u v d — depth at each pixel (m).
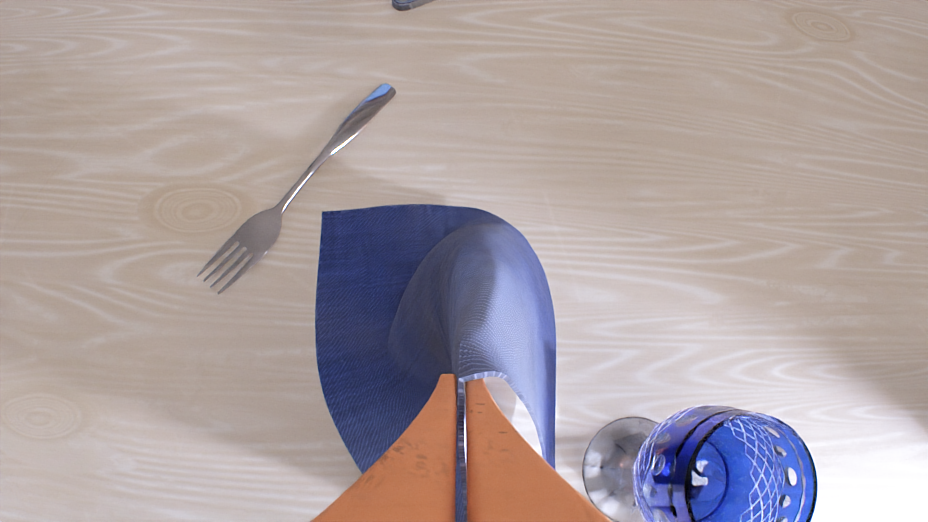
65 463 0.332
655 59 0.447
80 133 0.394
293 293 0.375
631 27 0.453
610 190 0.412
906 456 0.373
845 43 0.472
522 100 0.426
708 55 0.452
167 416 0.347
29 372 0.346
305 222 0.388
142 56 0.415
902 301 0.407
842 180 0.431
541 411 0.214
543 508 0.079
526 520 0.076
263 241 0.380
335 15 0.436
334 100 0.415
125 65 0.412
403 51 0.431
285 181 0.395
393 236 0.388
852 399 0.382
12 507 0.321
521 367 0.175
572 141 0.420
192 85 0.411
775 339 0.390
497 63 0.434
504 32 0.442
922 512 0.363
